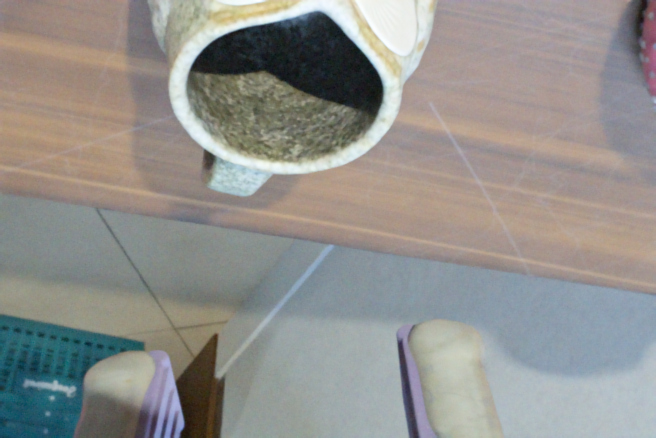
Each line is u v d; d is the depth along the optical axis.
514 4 0.424
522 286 1.414
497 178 0.505
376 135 0.352
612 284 0.572
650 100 0.465
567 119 0.474
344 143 0.362
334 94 0.394
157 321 2.459
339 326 1.911
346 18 0.314
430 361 0.159
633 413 1.143
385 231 0.536
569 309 1.305
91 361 2.434
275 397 2.083
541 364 1.322
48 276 2.322
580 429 1.215
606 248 0.547
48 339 2.433
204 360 2.502
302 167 0.365
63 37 0.437
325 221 0.530
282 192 0.513
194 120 0.348
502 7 0.425
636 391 1.150
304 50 0.417
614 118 0.474
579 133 0.481
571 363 1.268
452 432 0.145
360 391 1.754
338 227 0.534
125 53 0.444
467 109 0.469
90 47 0.441
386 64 0.327
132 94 0.462
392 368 1.677
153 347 2.545
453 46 0.441
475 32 0.435
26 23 0.431
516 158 0.494
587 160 0.495
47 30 0.434
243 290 2.364
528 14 0.428
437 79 0.455
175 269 2.303
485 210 0.523
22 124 0.476
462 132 0.481
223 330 2.469
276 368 2.126
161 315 2.440
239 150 0.362
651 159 0.495
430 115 0.472
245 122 0.376
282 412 2.028
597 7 0.425
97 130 0.479
